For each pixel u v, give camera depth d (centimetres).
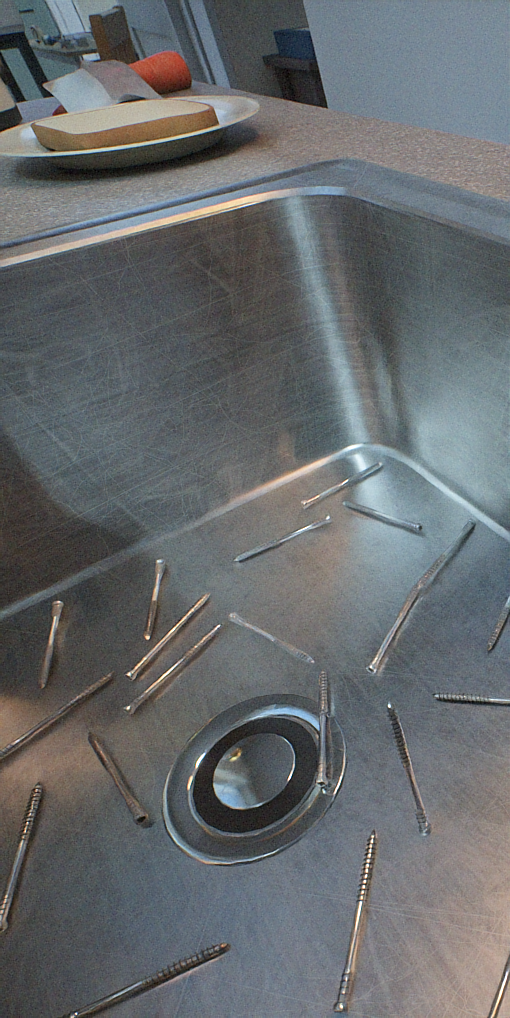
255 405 41.4
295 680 32.8
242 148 45.5
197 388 38.5
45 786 29.6
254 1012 22.6
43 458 35.2
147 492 39.8
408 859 26.0
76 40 317.1
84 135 41.1
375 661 32.7
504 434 34.5
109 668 34.3
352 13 79.2
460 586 36.7
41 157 40.6
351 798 28.1
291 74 187.3
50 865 26.9
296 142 45.6
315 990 22.9
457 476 41.5
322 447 46.2
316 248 37.8
